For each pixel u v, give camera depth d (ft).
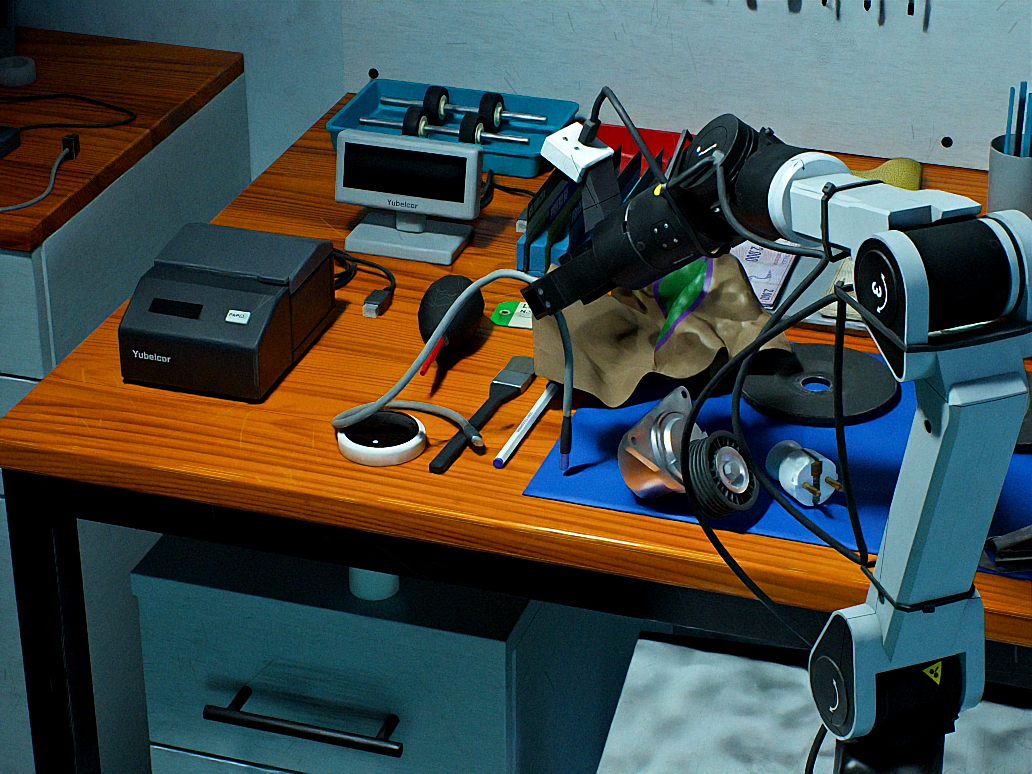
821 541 5.744
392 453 6.048
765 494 5.932
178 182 8.019
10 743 8.050
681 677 5.787
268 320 6.309
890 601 4.858
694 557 5.709
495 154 7.606
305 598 6.476
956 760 5.504
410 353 6.595
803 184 4.963
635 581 5.836
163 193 7.922
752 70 7.766
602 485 5.970
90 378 6.470
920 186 7.573
